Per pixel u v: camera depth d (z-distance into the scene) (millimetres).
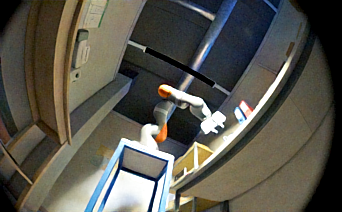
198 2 2152
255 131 570
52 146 1043
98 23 1117
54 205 1033
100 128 2512
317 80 340
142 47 2363
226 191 1001
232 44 2494
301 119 495
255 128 579
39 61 541
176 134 4142
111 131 2588
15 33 308
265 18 1866
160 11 2429
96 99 1924
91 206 447
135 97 3728
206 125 932
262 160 724
